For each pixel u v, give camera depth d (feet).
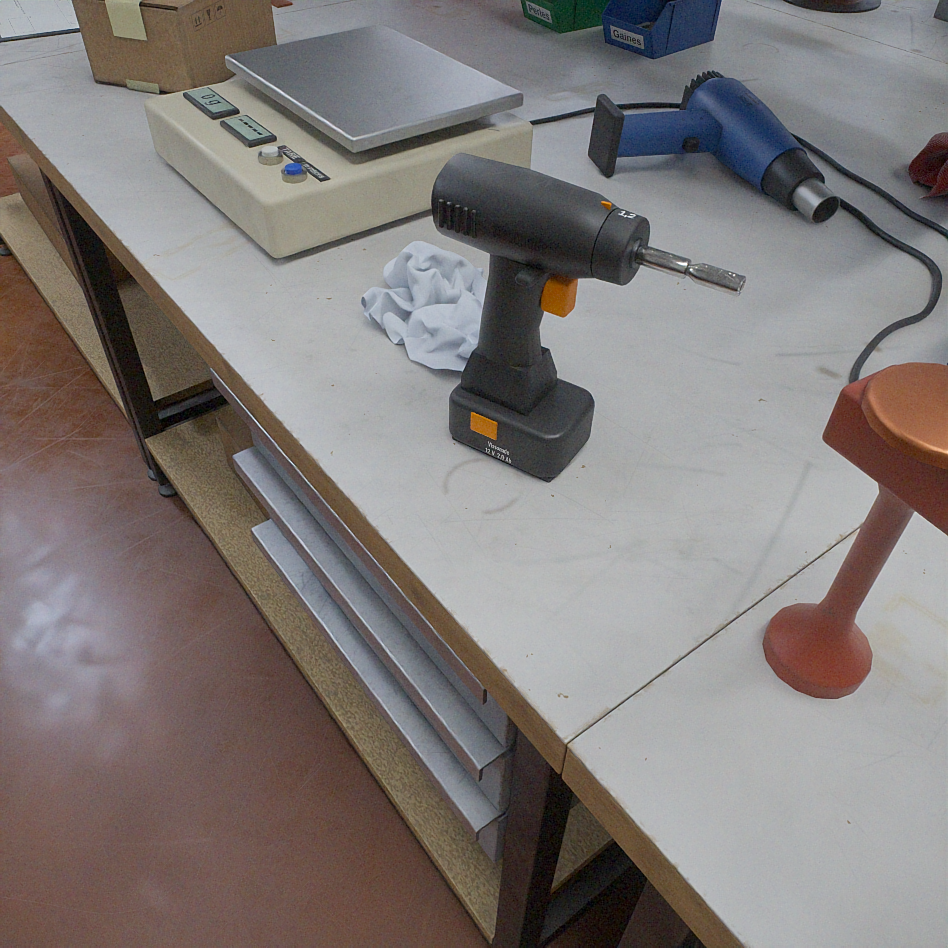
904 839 1.373
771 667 1.603
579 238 1.544
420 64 3.024
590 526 1.859
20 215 7.411
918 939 1.265
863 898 1.305
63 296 6.493
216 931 3.788
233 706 4.601
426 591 1.744
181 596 5.132
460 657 1.743
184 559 5.343
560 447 1.880
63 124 3.385
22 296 7.483
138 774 4.312
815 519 1.887
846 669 1.533
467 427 1.975
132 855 4.021
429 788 3.714
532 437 1.874
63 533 5.481
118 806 4.190
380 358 2.291
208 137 2.768
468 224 1.648
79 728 4.490
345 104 2.739
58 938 3.755
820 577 1.766
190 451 5.256
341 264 2.643
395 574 1.863
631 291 2.561
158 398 5.625
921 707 1.549
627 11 4.220
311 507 2.728
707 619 1.683
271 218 2.496
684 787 1.429
